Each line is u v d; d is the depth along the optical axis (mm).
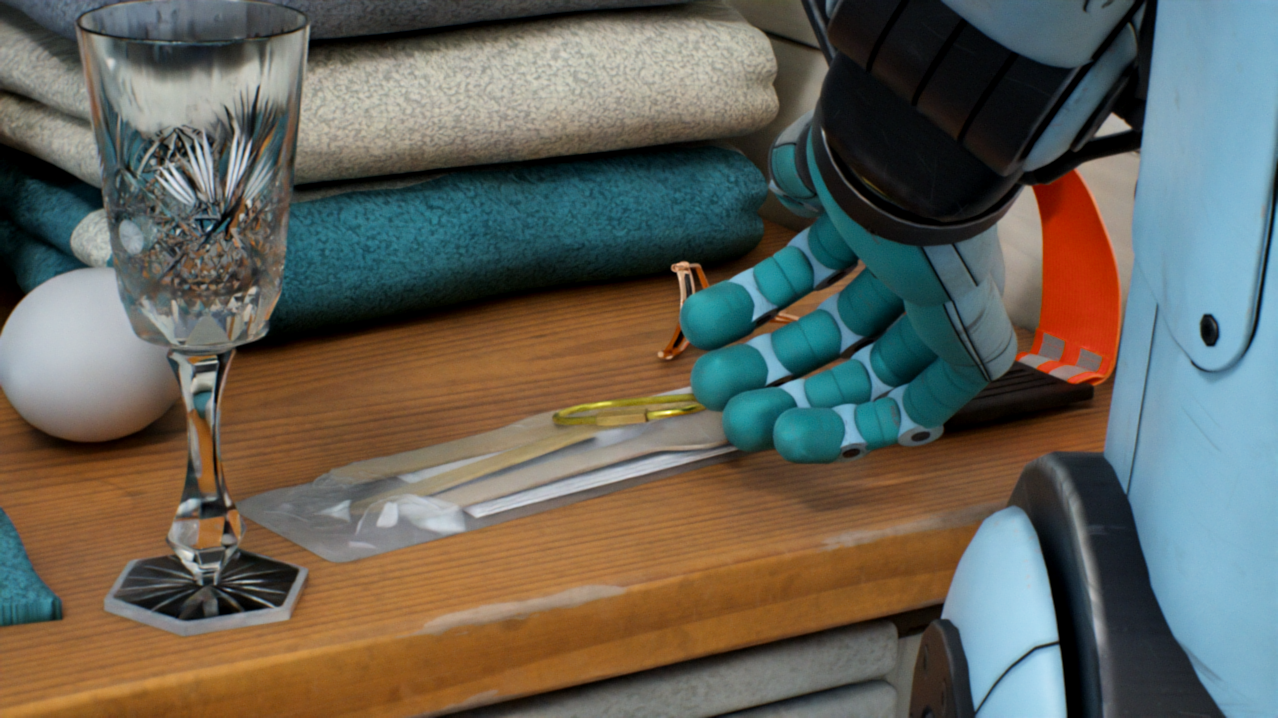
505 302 1208
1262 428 348
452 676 881
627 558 926
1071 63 690
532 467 990
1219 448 354
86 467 998
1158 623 368
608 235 1204
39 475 989
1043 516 404
